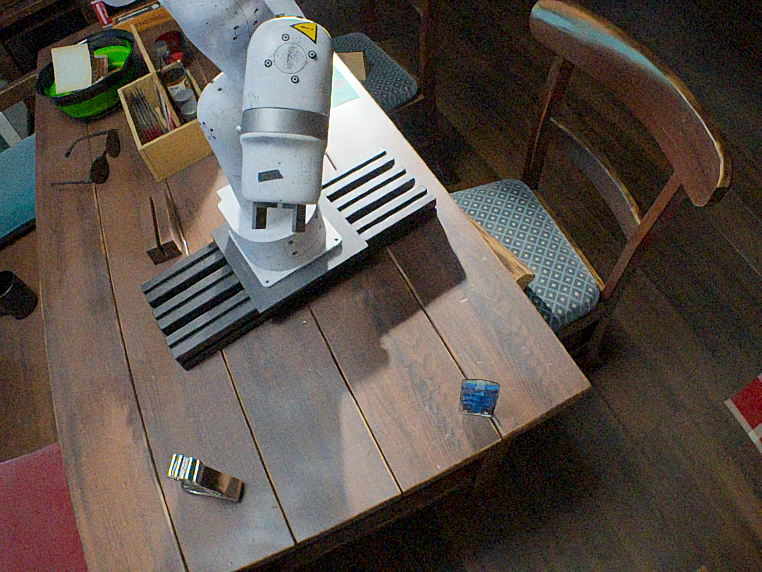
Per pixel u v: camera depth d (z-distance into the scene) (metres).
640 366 1.438
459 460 0.631
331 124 0.971
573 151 1.050
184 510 0.624
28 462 0.864
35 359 1.099
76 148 1.028
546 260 1.074
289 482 0.635
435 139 1.629
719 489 1.226
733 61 2.150
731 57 2.167
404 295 0.762
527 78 2.143
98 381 0.731
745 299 1.509
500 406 0.662
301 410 0.684
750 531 1.153
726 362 1.410
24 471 0.851
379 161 0.851
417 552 1.243
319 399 0.690
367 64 1.451
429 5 1.235
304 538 0.597
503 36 2.324
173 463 0.559
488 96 2.097
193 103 0.905
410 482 0.623
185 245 0.851
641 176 1.807
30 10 1.607
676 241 1.648
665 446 1.310
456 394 0.677
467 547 1.237
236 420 0.684
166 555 0.594
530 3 2.474
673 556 1.156
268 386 0.706
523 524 1.252
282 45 0.412
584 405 1.398
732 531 1.162
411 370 0.700
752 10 2.402
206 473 0.588
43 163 1.018
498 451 0.969
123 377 0.732
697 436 1.311
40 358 1.099
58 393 0.726
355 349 0.724
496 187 1.193
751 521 1.166
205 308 0.748
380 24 2.458
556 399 0.659
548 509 1.265
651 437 1.328
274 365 0.722
